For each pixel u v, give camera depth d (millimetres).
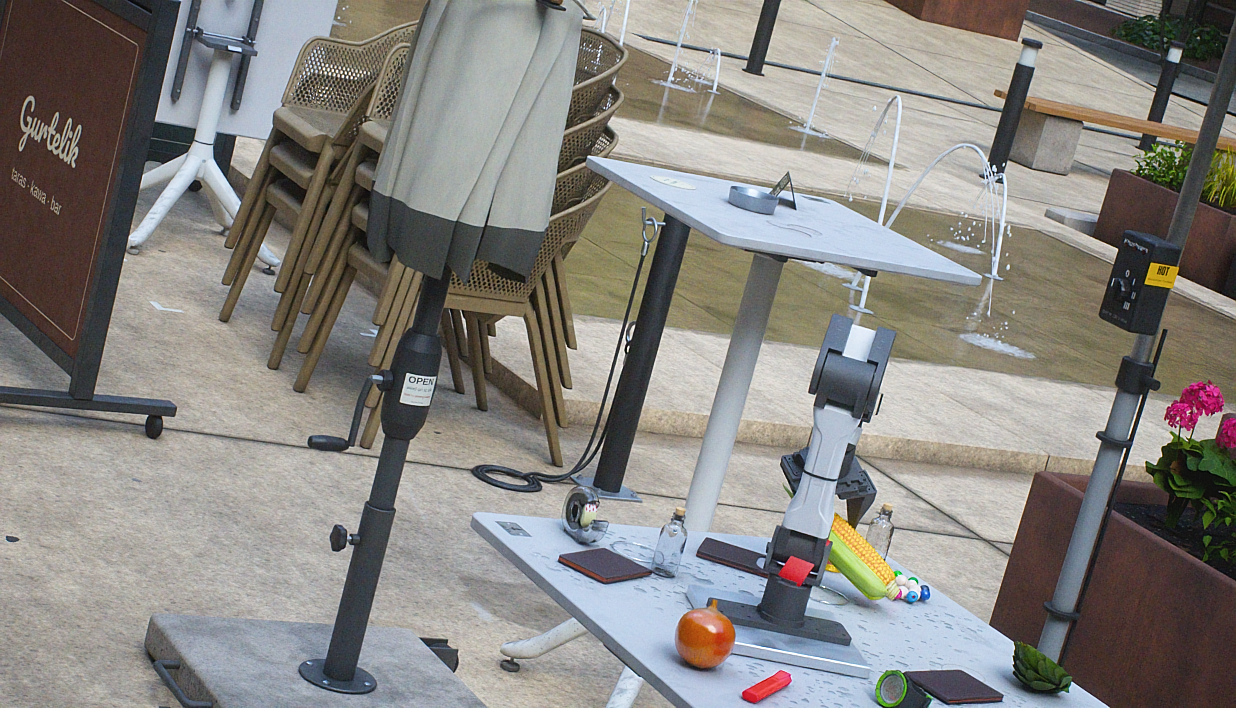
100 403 6206
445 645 5211
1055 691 3685
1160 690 4966
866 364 3473
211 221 8959
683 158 12964
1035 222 14078
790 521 3561
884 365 3471
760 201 5040
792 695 3389
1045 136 17271
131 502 5815
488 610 5725
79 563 5351
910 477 7954
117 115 6112
